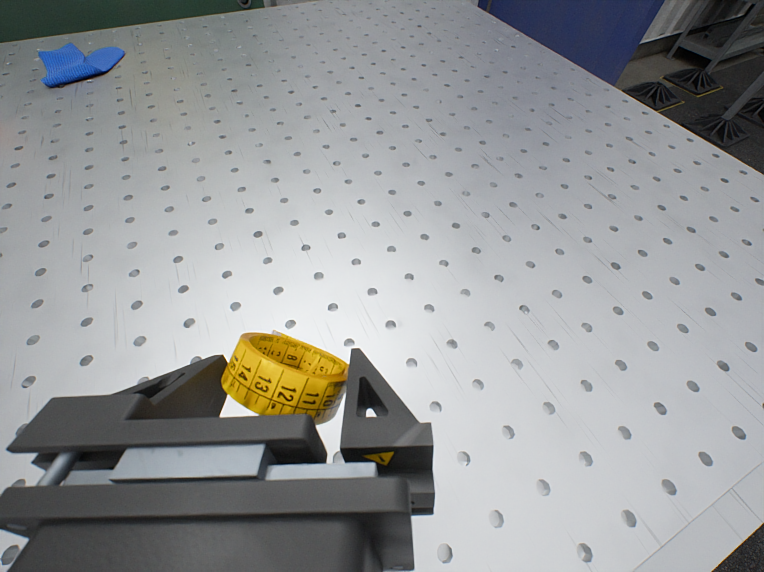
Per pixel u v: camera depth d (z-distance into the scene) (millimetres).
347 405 119
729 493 283
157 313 362
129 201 458
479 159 531
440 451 292
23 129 546
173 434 88
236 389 124
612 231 449
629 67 2587
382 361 338
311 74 677
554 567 250
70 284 380
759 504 279
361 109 606
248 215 448
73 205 451
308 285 387
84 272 389
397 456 110
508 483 280
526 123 594
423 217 455
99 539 74
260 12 867
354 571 67
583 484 281
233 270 397
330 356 179
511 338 356
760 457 296
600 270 411
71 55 673
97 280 384
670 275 409
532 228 461
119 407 96
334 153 530
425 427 110
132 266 396
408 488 76
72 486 80
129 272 391
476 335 357
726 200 491
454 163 524
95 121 564
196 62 694
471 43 783
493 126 586
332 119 585
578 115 614
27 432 92
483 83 674
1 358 329
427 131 572
